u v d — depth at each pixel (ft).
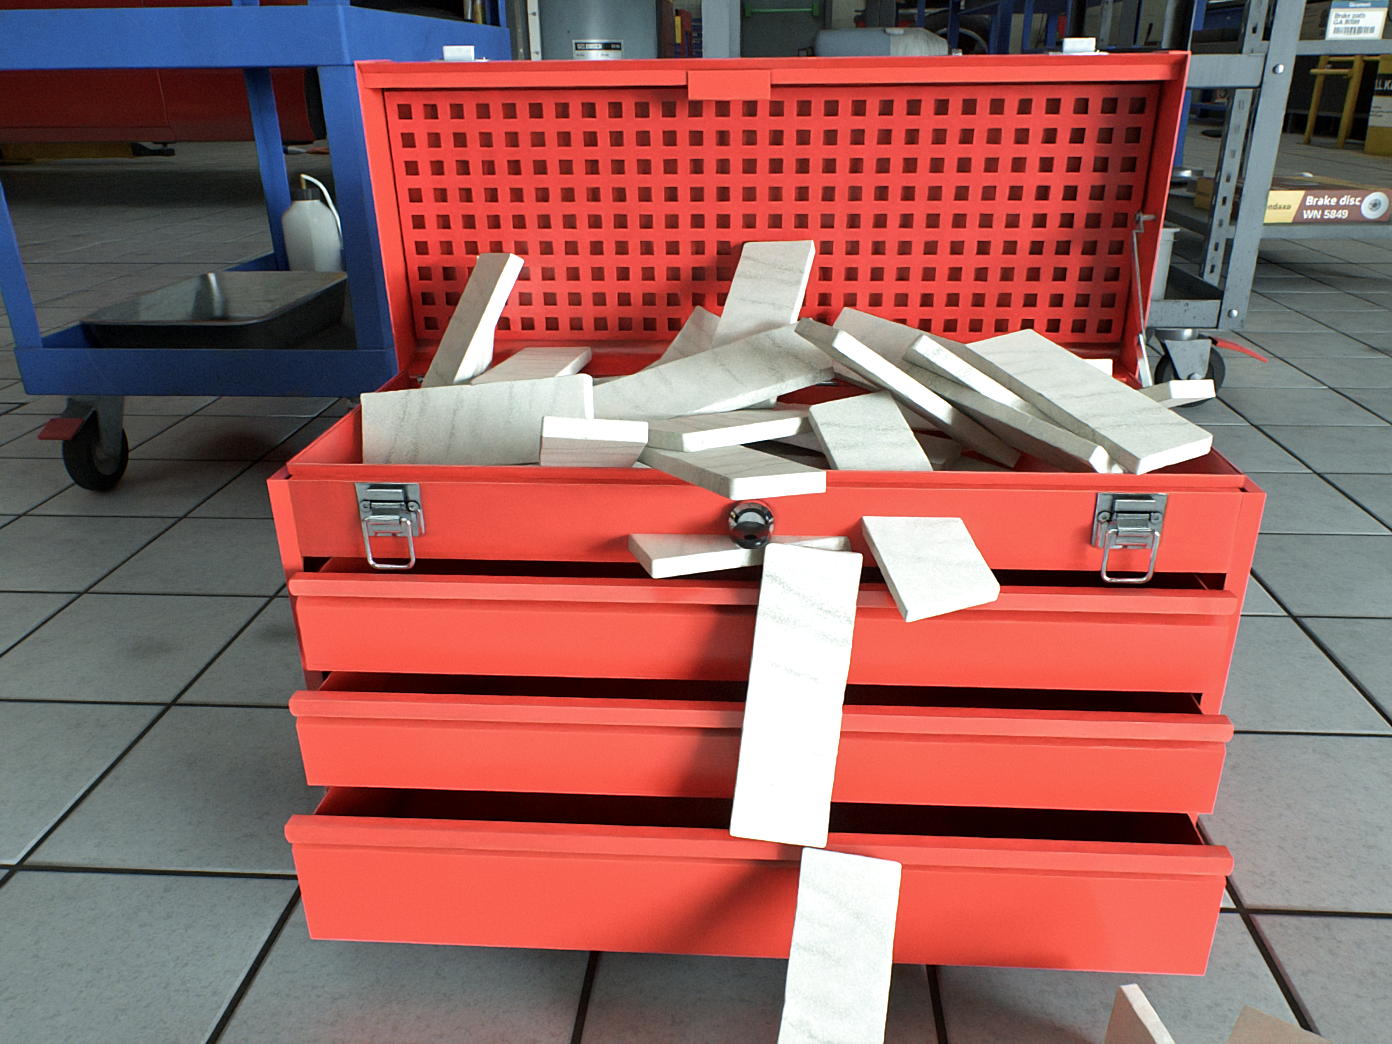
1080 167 2.328
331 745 1.902
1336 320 6.980
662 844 1.807
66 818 2.446
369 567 2.132
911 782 1.854
